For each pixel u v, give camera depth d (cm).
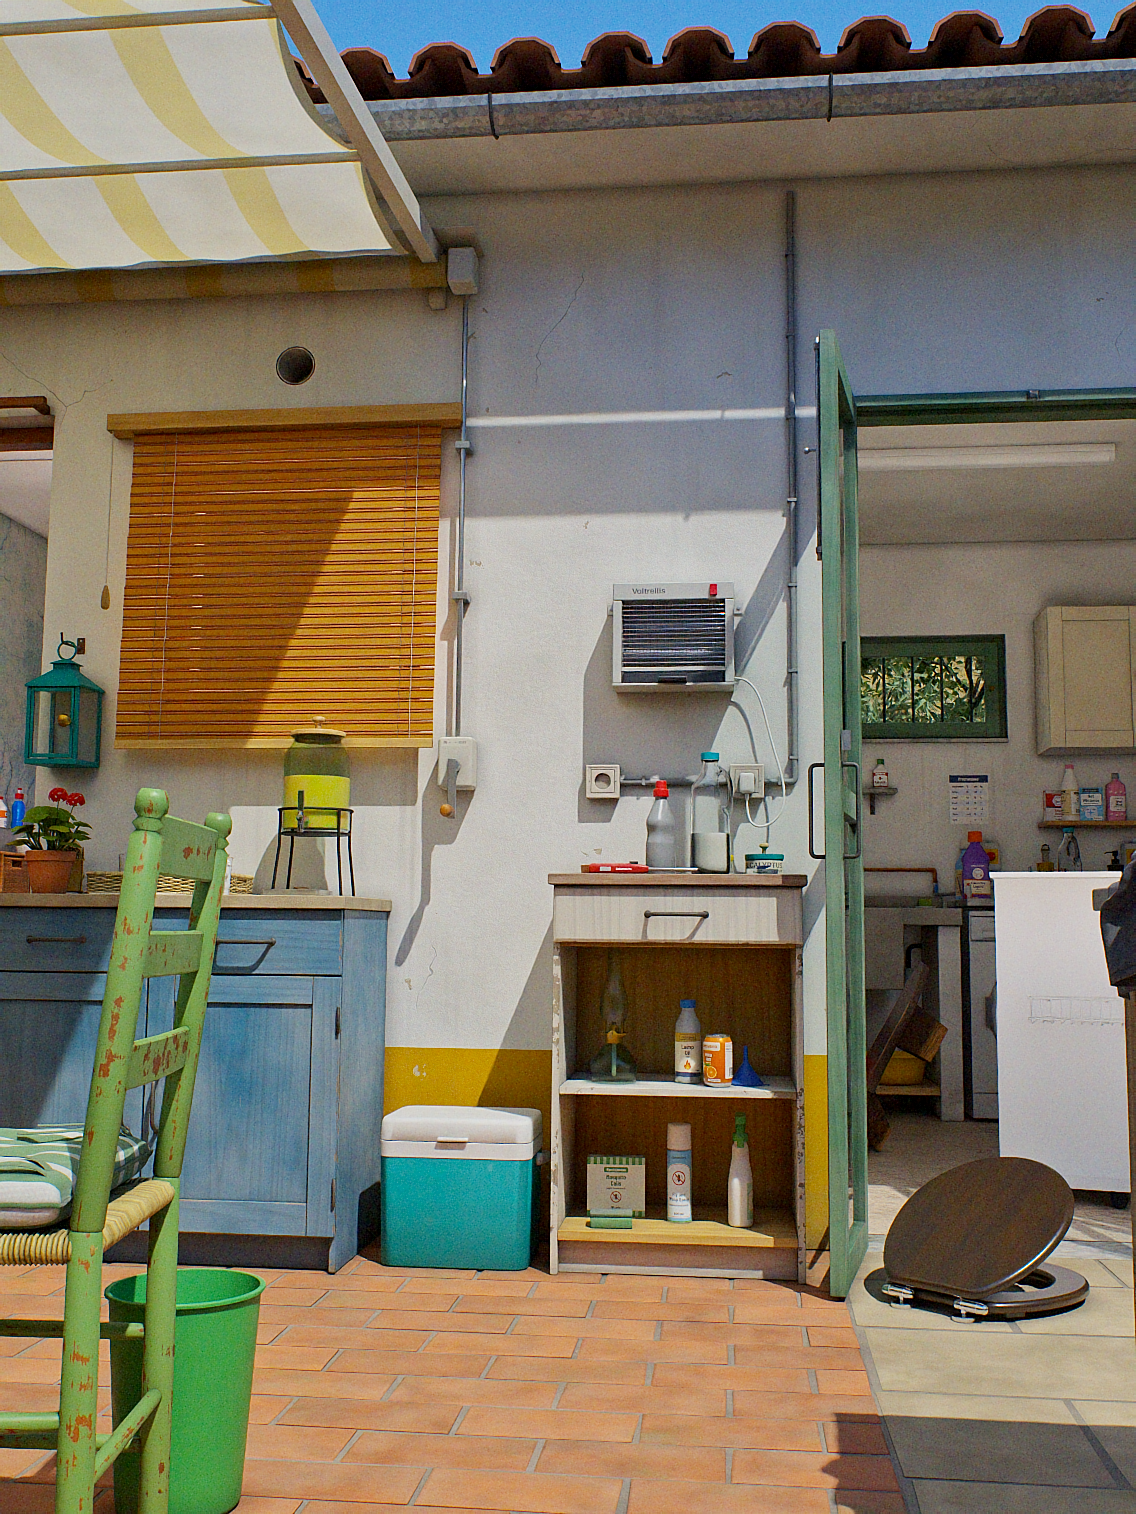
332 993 329.1
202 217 344.4
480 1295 306.7
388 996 372.2
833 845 313.4
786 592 372.5
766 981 361.2
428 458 383.9
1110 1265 338.1
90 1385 144.6
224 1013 332.2
